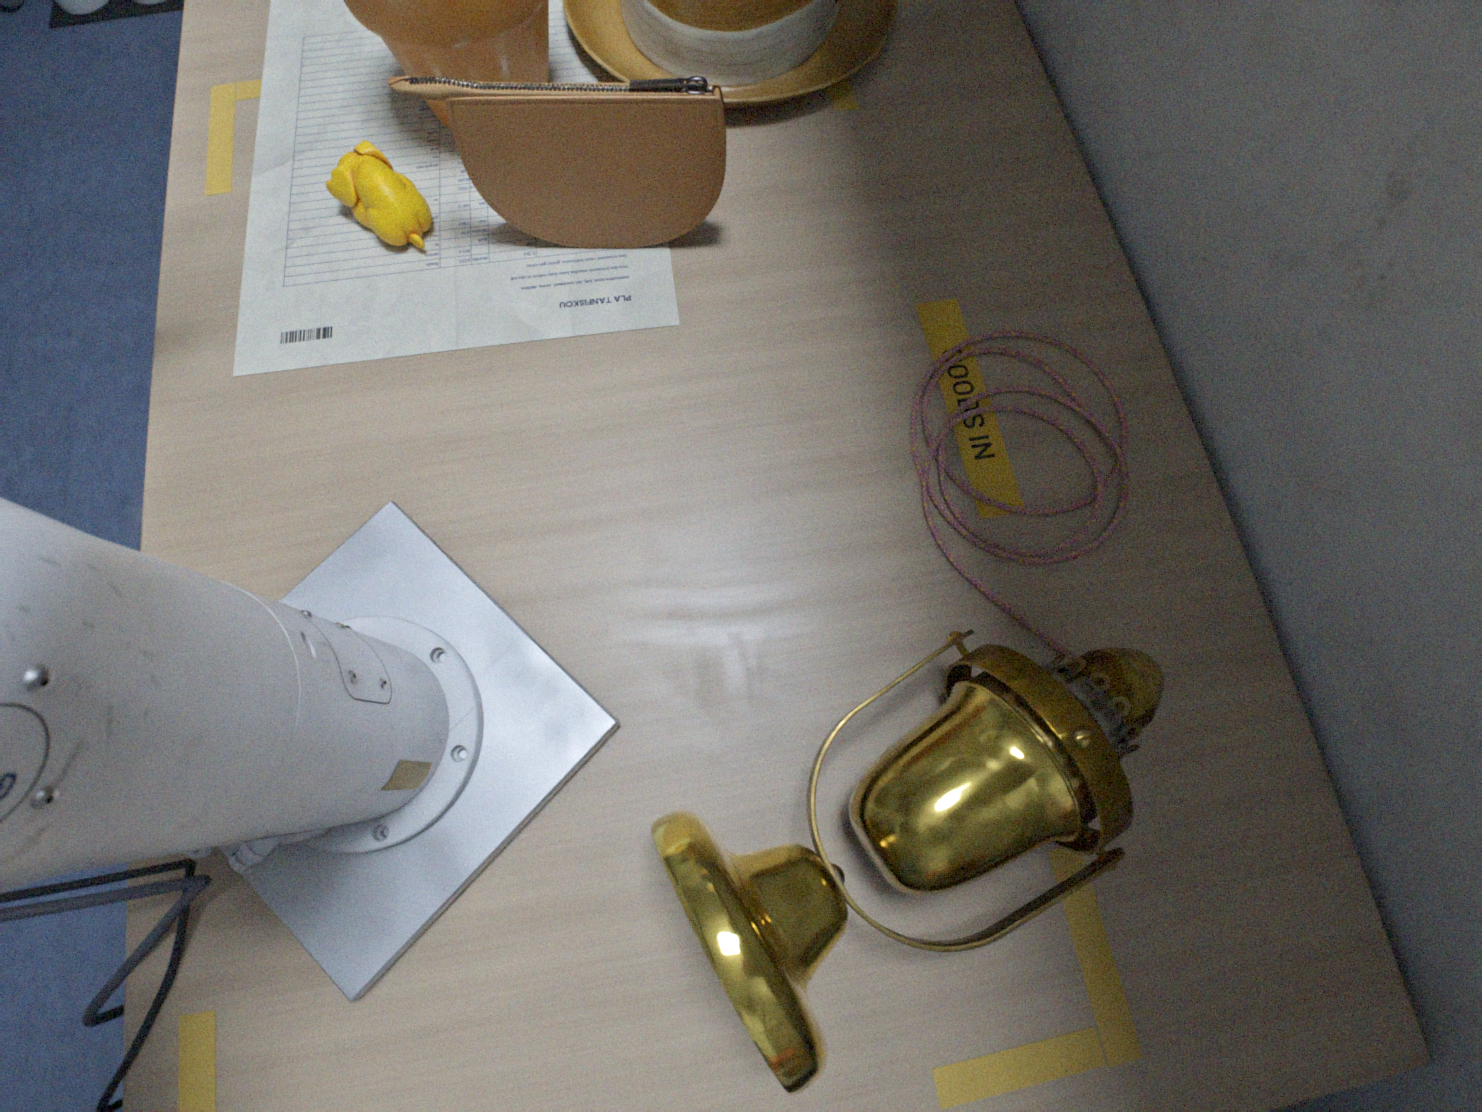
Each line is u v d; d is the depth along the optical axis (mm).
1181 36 425
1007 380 467
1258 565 441
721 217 500
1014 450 453
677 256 489
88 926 1120
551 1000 359
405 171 506
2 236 1501
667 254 489
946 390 463
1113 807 295
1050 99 540
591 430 450
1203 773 397
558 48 543
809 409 458
